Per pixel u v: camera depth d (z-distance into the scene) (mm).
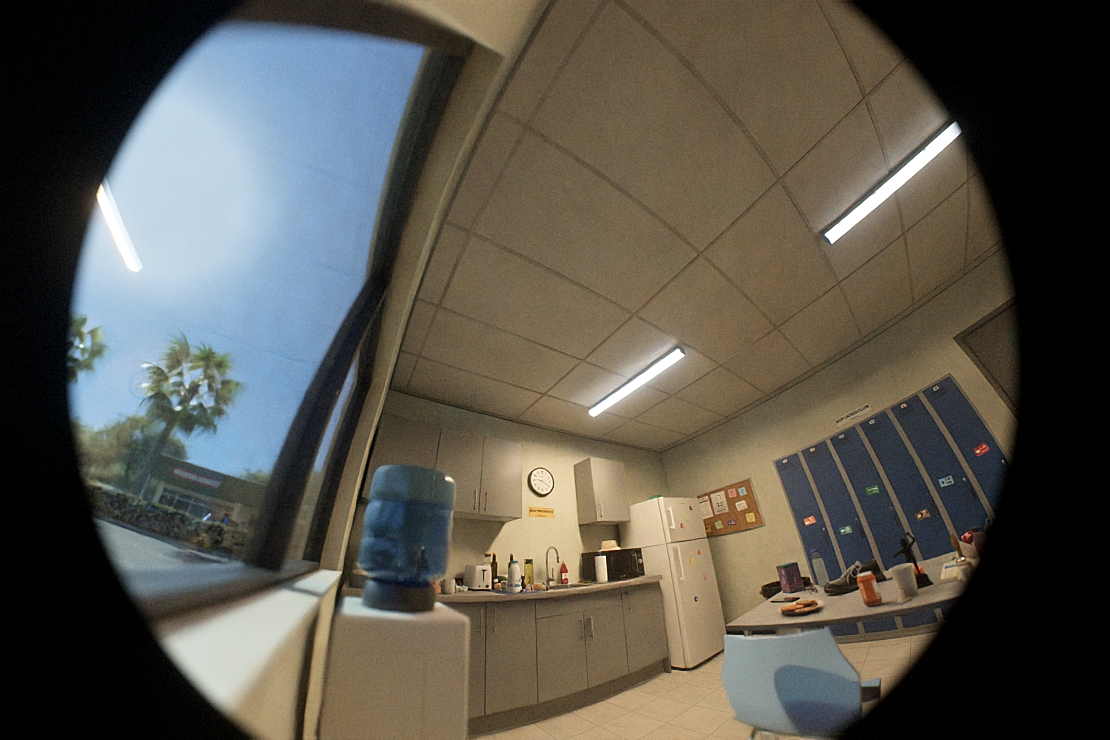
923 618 1025
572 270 1704
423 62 553
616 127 1078
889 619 1211
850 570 905
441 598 1466
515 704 1282
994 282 1271
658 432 3703
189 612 157
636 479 3781
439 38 335
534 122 1062
